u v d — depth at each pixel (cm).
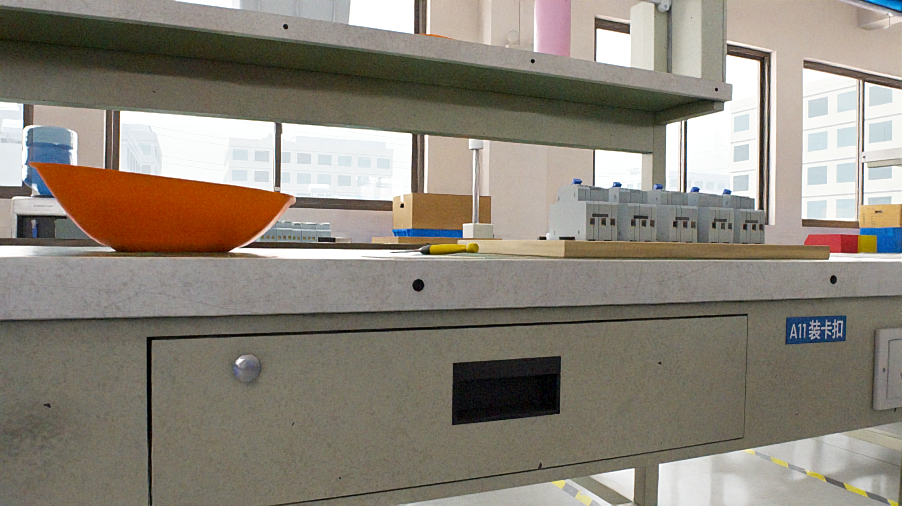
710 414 55.7
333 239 160.0
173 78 102.3
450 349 45.9
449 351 45.9
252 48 98.1
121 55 99.2
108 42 94.9
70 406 36.7
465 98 122.4
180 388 38.9
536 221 488.2
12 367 35.5
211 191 59.9
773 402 59.1
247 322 40.6
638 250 68.9
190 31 90.0
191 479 39.2
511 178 479.1
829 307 61.9
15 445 35.6
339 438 42.8
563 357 49.6
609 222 74.2
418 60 103.9
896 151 194.5
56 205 332.1
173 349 38.7
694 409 55.0
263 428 40.9
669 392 53.8
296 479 41.8
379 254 67.4
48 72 95.2
